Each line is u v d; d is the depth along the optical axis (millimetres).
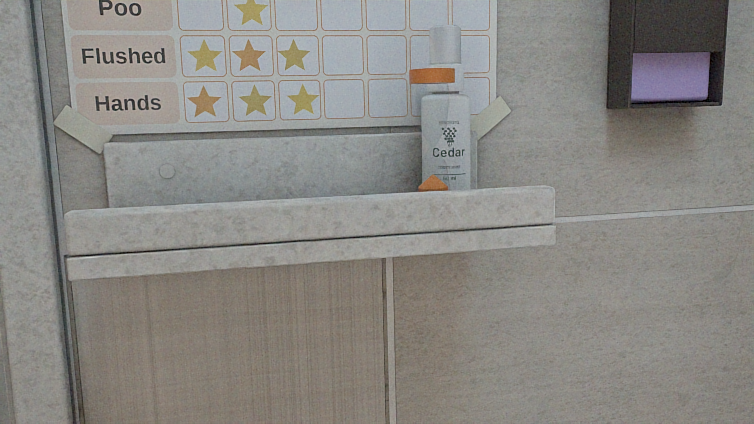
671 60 503
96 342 463
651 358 563
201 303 475
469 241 367
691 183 546
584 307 542
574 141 518
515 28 494
